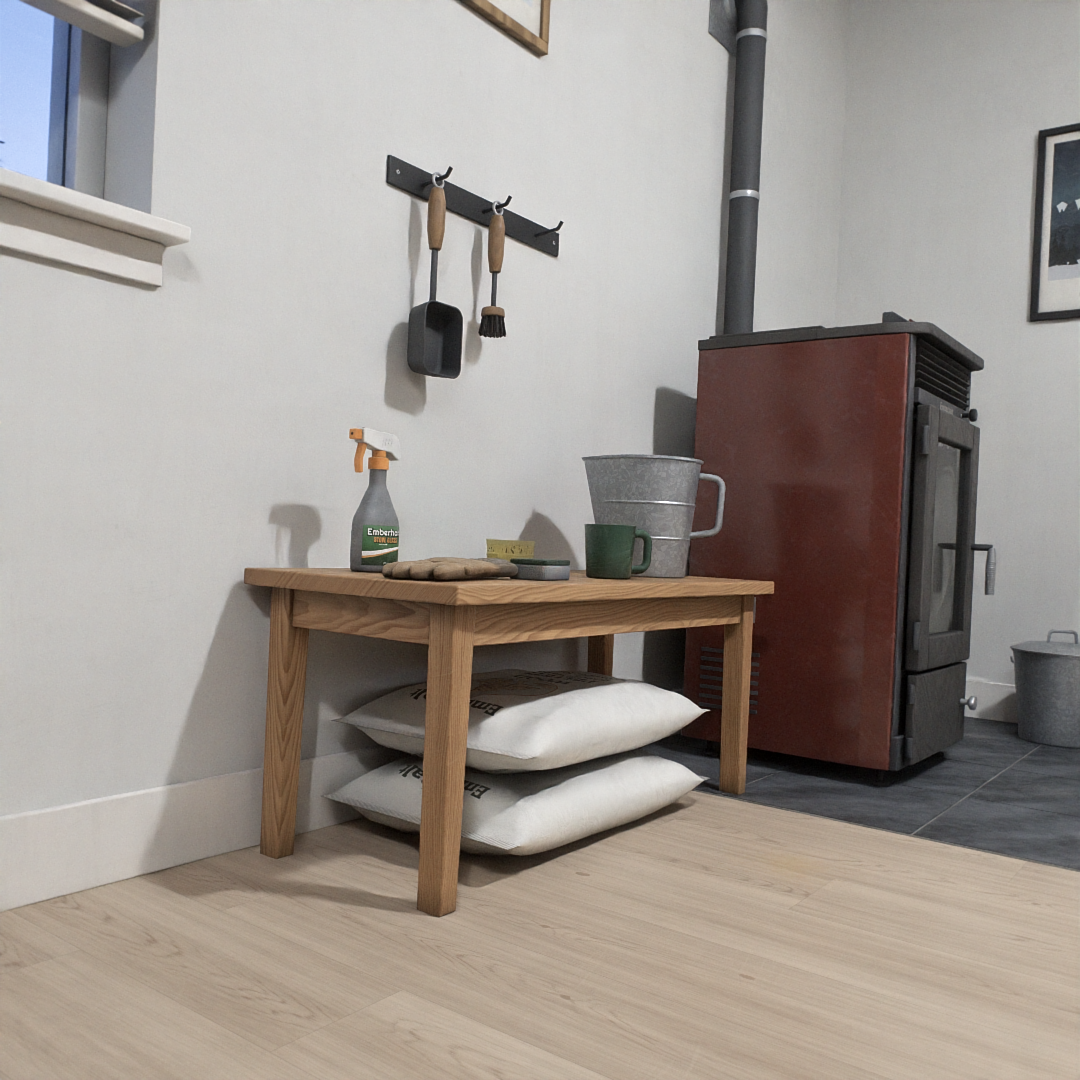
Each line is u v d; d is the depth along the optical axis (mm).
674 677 2657
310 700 1663
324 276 1652
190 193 1448
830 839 1748
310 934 1234
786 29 3066
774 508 2276
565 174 2180
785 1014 1079
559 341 2185
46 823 1299
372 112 1723
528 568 1541
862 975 1188
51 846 1306
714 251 2746
